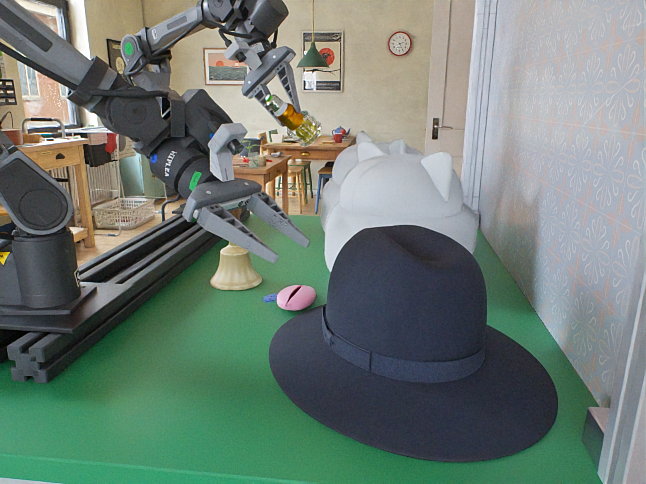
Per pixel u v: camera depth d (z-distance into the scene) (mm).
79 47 5184
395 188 758
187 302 738
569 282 592
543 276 690
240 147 602
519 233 822
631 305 361
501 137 984
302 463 415
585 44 574
